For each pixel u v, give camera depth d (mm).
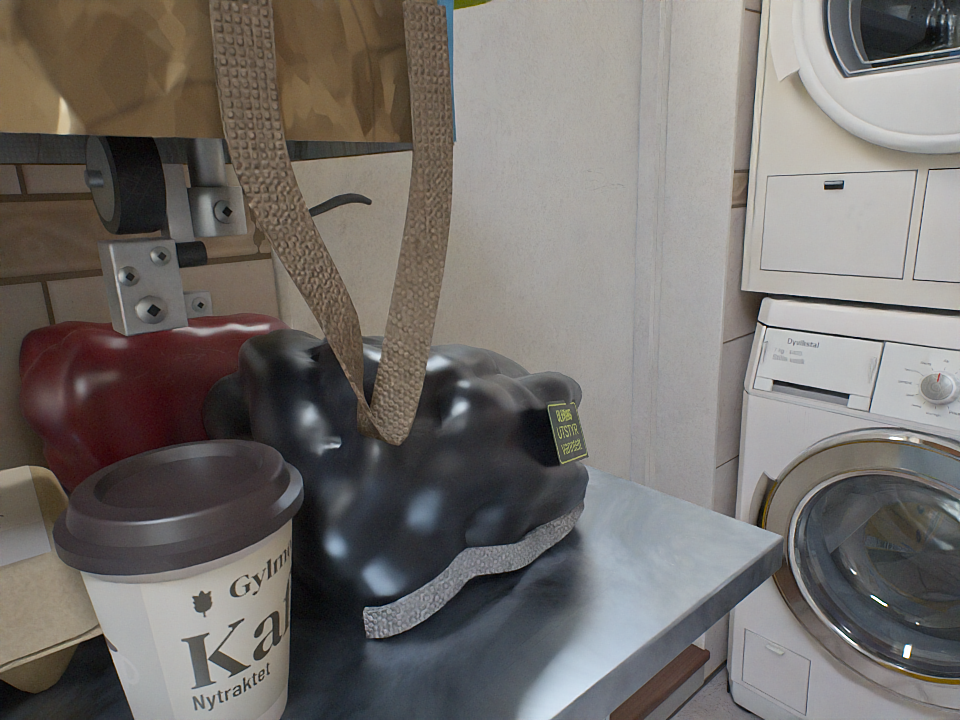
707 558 395
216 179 422
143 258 399
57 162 416
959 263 998
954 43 1350
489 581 379
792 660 1262
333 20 259
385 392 298
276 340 374
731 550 402
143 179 376
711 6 1161
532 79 1074
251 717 271
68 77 203
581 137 1173
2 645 278
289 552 277
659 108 1242
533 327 1174
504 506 360
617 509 456
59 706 303
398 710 290
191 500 253
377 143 379
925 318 1035
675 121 1250
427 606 339
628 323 1360
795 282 1177
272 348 362
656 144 1255
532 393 378
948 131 950
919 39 1364
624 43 1207
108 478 267
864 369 1084
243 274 641
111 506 240
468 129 1005
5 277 522
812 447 1121
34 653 286
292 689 305
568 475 386
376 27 273
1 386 530
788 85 1124
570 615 348
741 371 1356
